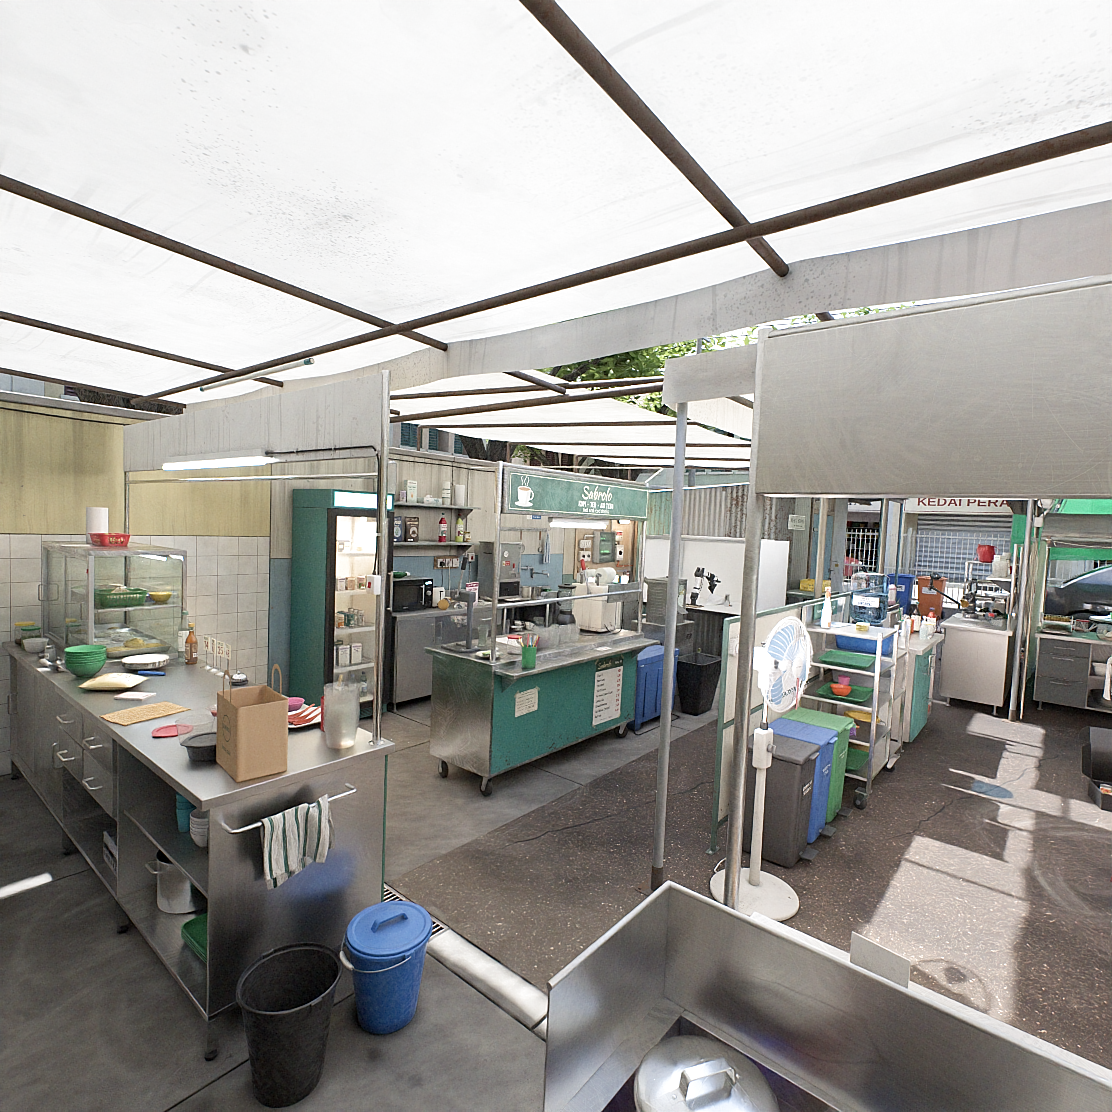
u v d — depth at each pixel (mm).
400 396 4163
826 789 3490
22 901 2628
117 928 2468
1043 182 1236
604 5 922
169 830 2295
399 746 4583
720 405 3203
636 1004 1058
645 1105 871
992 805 4004
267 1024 1709
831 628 4032
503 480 3622
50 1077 1831
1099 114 1044
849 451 1094
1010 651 6463
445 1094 1831
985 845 3473
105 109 1209
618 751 4674
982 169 1133
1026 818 3836
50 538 3917
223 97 1143
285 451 2699
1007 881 3114
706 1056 948
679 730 5221
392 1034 2035
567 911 2720
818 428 1127
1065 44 913
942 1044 851
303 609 5013
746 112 1111
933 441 1012
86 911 2581
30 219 1713
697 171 1268
